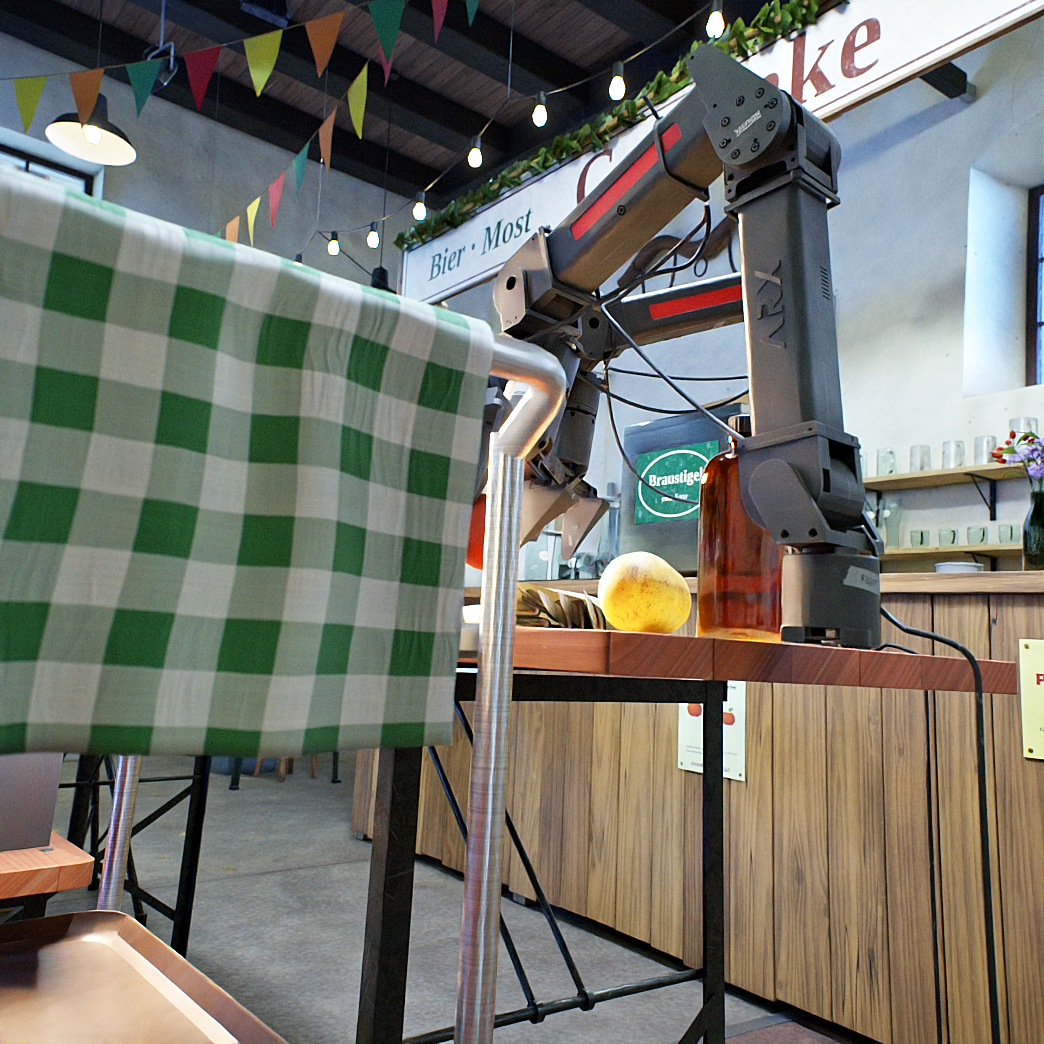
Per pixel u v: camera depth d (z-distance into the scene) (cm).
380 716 46.5
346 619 45.4
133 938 95.0
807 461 64.9
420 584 48.0
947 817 193.1
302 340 45.3
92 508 39.3
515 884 292.5
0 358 37.7
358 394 46.6
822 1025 216.2
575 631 63.5
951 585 195.7
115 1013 80.1
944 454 428.5
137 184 689.8
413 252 390.8
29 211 38.5
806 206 70.1
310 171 772.8
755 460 67.7
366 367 47.2
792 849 218.9
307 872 318.7
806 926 214.4
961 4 213.5
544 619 100.7
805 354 67.0
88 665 38.9
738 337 551.6
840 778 211.4
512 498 59.2
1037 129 446.9
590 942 260.1
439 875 321.5
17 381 38.0
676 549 258.8
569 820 276.7
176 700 40.3
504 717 57.6
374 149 777.4
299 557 43.1
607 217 81.8
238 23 615.4
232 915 270.1
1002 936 183.8
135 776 109.4
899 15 225.0
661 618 82.0
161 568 40.3
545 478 85.7
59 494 38.7
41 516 38.2
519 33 634.9
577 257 84.0
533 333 88.1
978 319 453.9
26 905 126.3
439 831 327.3
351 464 45.7
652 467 269.8
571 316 84.7
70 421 39.0
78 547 39.0
